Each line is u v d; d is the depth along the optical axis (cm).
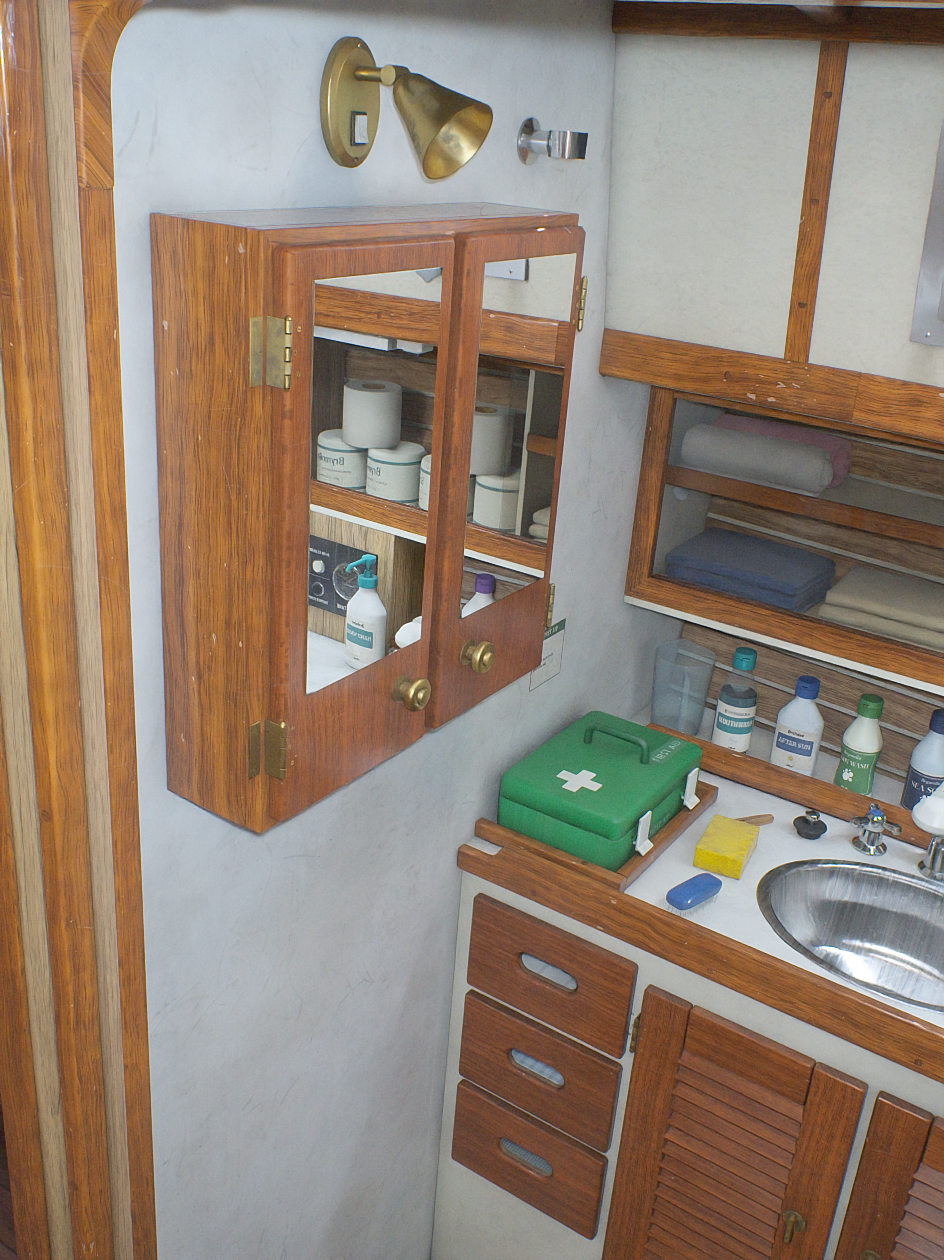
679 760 171.6
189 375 94.5
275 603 98.1
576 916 155.5
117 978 95.9
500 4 120.8
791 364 145.3
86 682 86.7
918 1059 134.0
